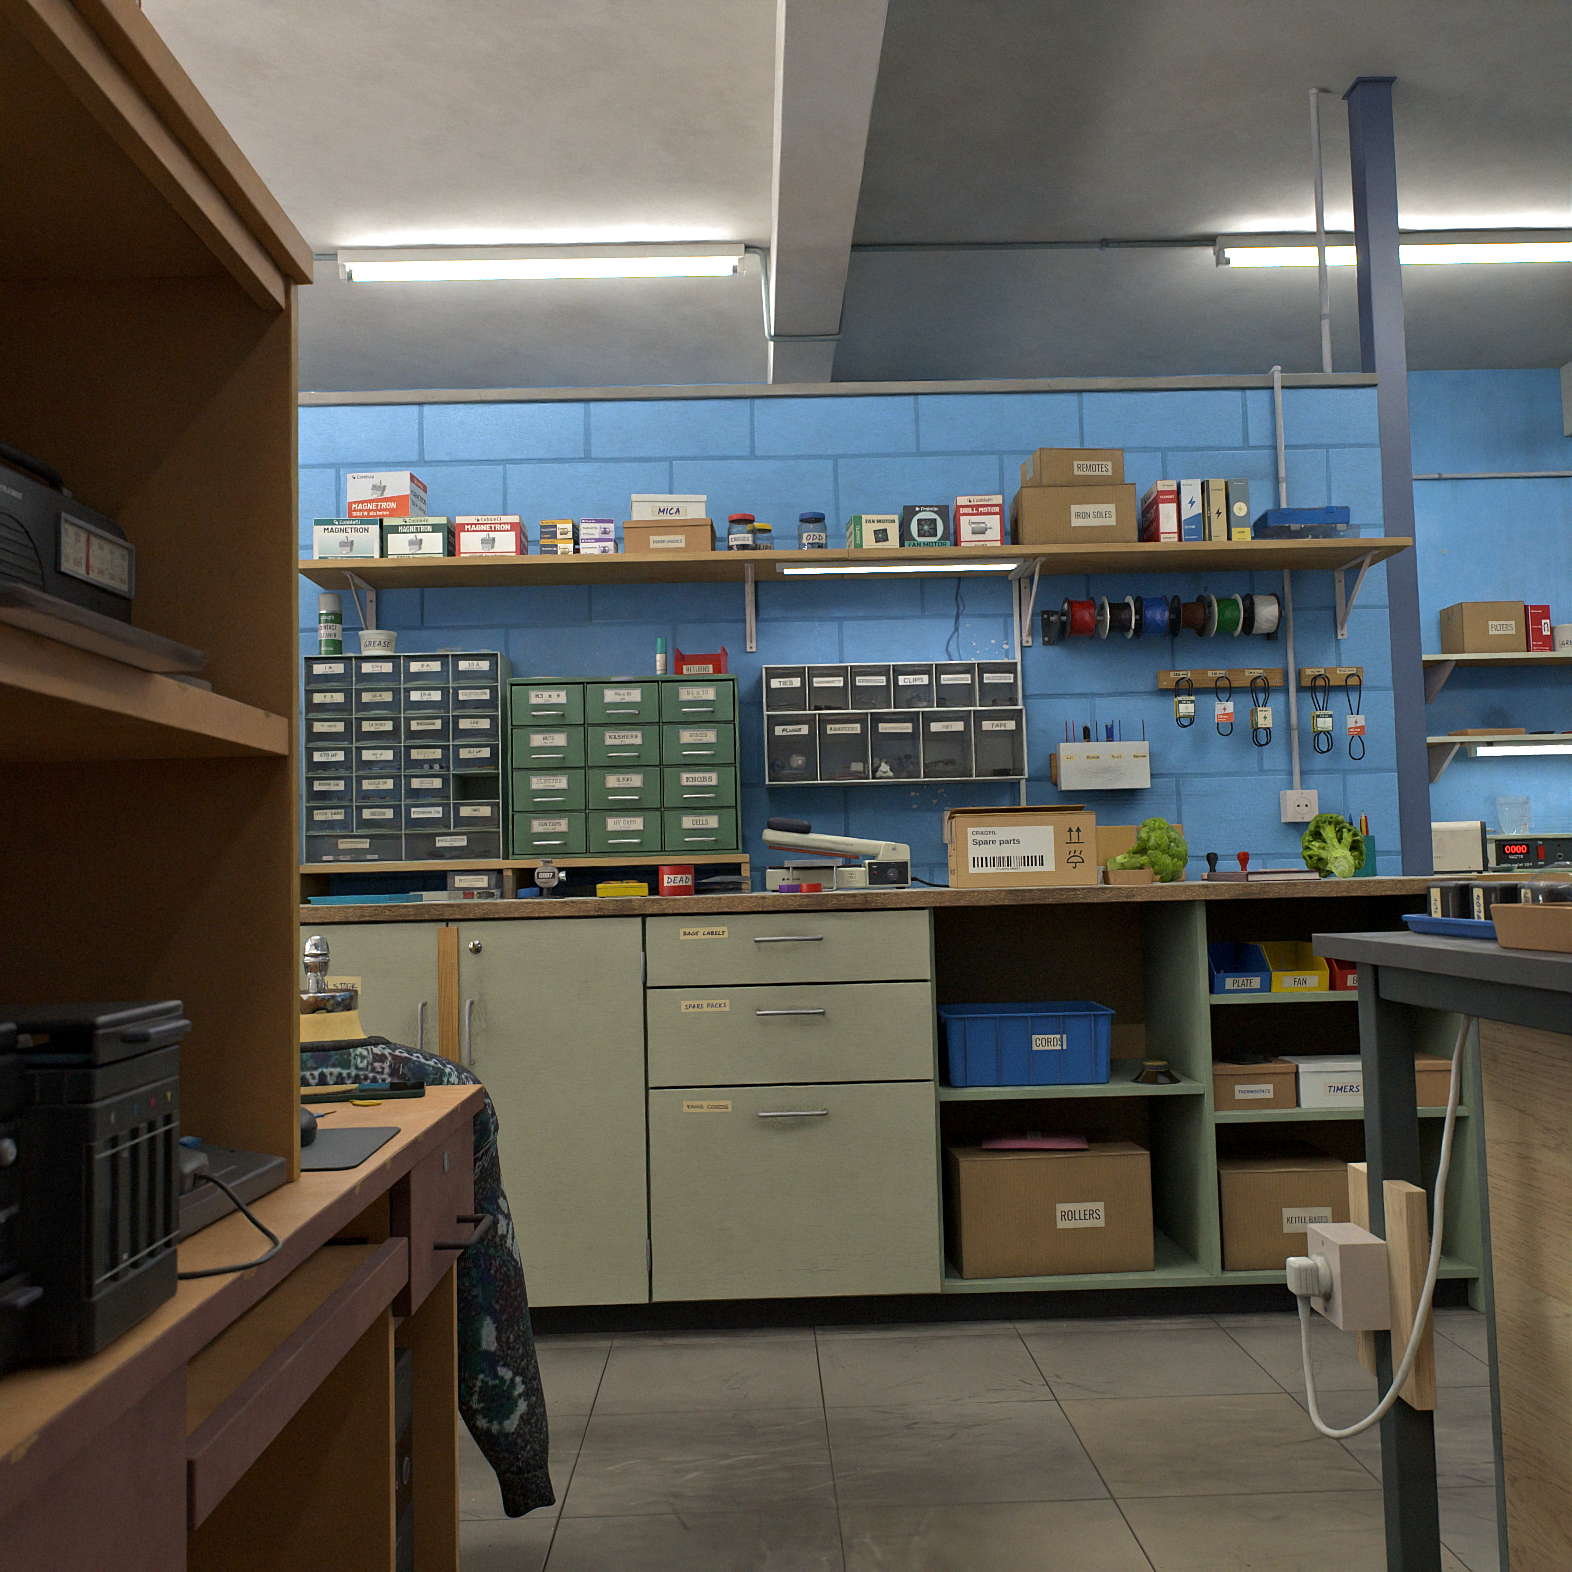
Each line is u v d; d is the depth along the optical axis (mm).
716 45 3423
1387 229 3615
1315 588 3542
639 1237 2926
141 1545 742
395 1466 1457
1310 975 3034
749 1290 2923
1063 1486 2186
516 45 3402
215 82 3527
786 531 3527
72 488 1147
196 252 1117
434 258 4476
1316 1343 2805
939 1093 2981
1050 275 4800
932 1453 2323
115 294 1158
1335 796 3508
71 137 942
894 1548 2000
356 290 4782
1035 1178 3007
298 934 1140
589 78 3550
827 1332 2947
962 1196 2994
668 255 4491
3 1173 671
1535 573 5781
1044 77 3597
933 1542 2015
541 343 5295
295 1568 1305
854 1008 2964
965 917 3451
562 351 5380
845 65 3010
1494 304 5149
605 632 3502
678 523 3312
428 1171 1401
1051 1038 3032
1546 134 3944
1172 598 3461
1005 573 3494
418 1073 1909
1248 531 3328
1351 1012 3453
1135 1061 3375
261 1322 1087
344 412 3525
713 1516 2114
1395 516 3566
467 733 3471
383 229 4341
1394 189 3622
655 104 3677
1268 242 4529
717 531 3523
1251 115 3804
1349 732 3457
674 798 3213
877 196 4208
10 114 912
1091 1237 3006
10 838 1127
